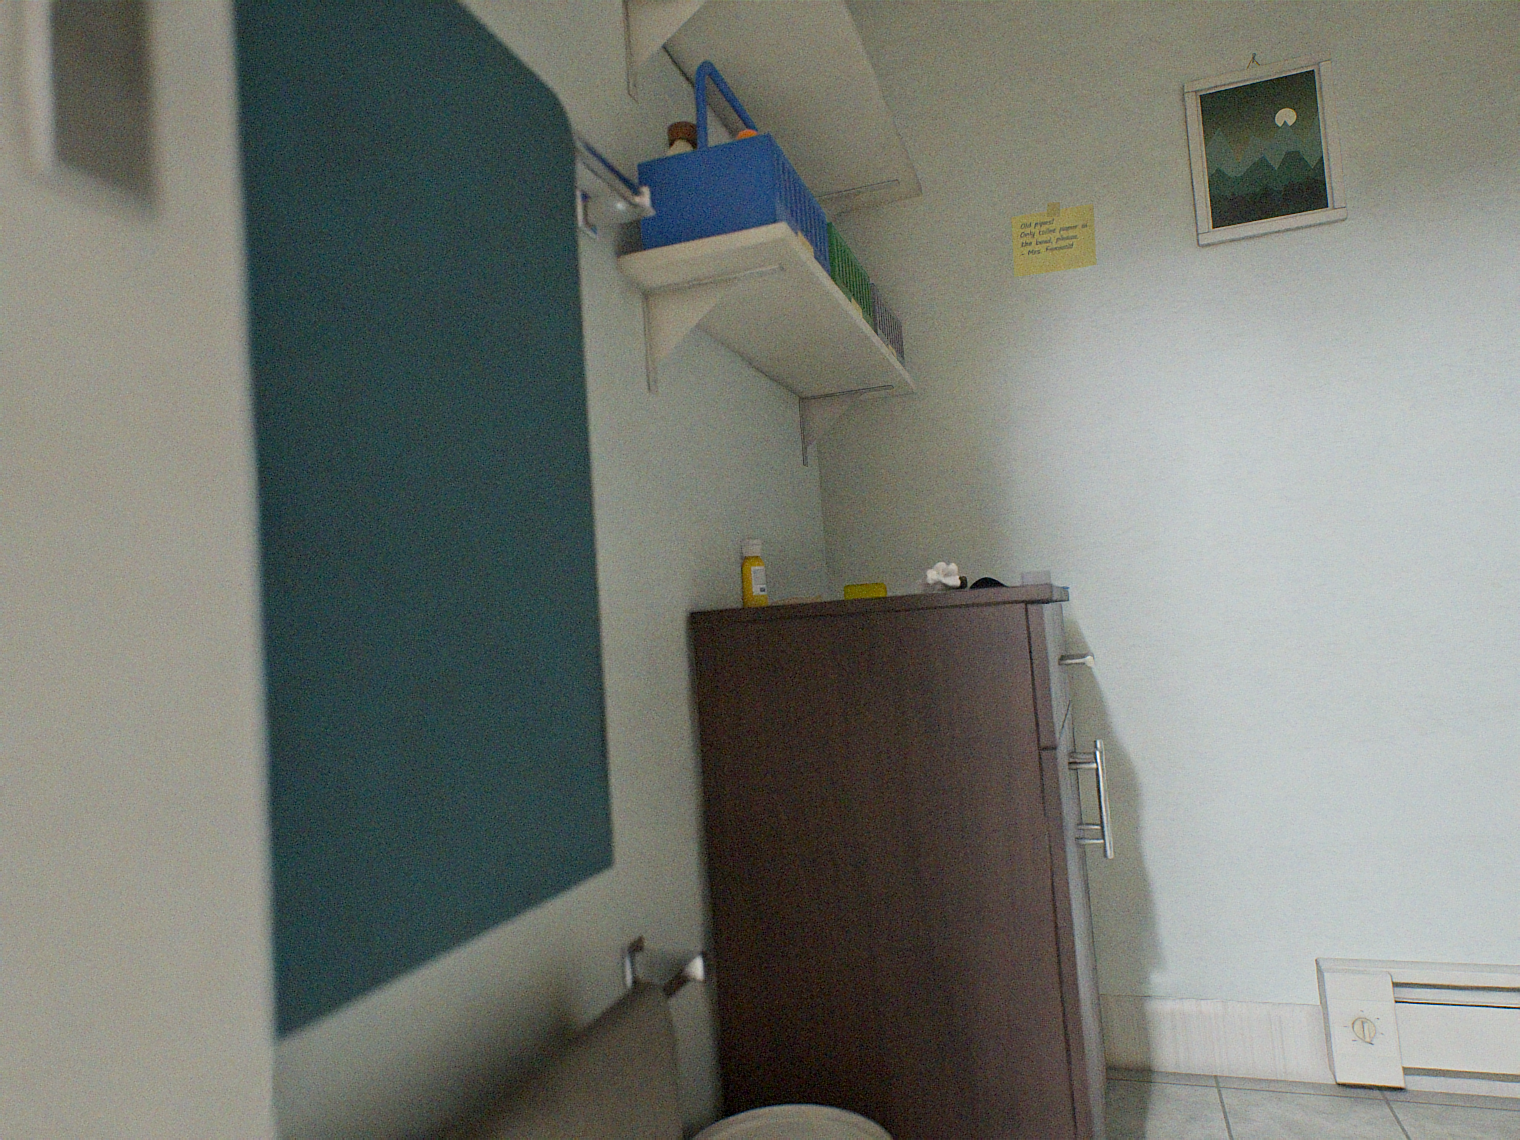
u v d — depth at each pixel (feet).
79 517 1.041
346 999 1.650
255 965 1.208
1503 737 5.101
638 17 4.002
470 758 2.026
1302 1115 4.949
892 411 6.153
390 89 1.983
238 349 1.266
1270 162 5.516
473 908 1.992
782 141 5.272
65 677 1.012
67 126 1.052
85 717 1.028
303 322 1.695
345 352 1.786
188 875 1.129
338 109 1.830
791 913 3.799
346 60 1.866
